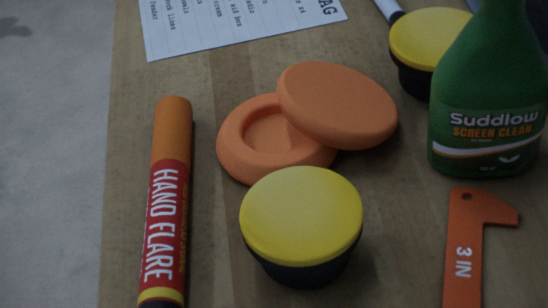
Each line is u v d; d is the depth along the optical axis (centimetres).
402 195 54.0
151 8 75.2
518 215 51.5
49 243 171.8
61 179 186.6
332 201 47.5
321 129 53.4
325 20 70.5
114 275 51.5
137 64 68.8
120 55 70.1
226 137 57.2
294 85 56.3
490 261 49.1
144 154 60.0
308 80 57.5
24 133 201.0
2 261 169.4
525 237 50.1
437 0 71.1
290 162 54.6
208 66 67.5
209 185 56.7
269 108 59.7
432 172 55.3
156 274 47.4
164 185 53.1
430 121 52.8
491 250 49.7
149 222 51.1
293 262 44.4
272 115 60.2
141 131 62.0
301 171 49.6
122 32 72.8
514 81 47.6
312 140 55.9
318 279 47.2
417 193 54.0
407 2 71.4
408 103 61.0
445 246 50.3
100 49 225.5
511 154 51.9
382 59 65.5
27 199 182.8
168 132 57.0
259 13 72.5
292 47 68.2
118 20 74.4
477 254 49.0
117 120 63.4
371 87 59.5
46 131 200.6
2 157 194.9
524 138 51.0
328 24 70.2
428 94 59.2
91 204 179.3
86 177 186.2
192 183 57.1
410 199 53.6
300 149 55.4
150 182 54.2
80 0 247.0
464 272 48.1
